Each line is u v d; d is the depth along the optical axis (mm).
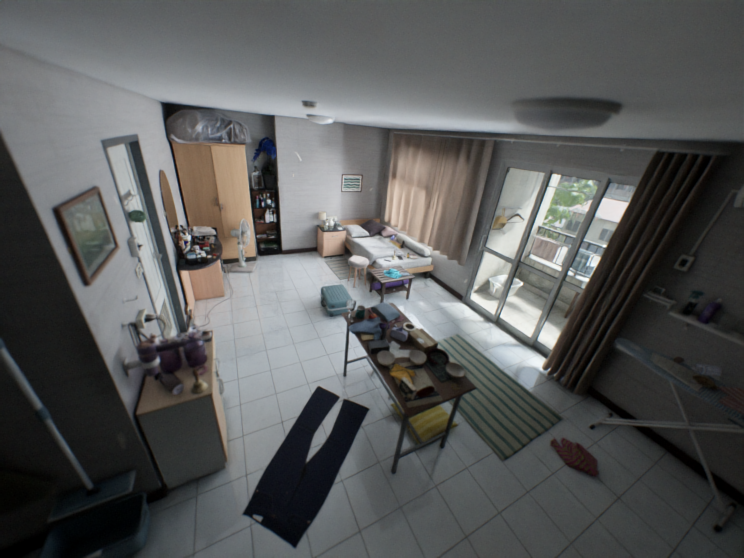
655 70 533
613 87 689
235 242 4634
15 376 1080
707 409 2120
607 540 1768
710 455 2137
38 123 1032
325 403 2468
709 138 1724
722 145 1902
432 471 2041
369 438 2222
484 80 739
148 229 2557
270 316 3533
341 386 2653
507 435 2342
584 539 1762
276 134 4380
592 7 328
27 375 1157
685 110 900
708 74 529
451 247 4095
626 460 2245
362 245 4861
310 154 4734
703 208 2011
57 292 1079
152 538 1595
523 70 612
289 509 1762
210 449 1808
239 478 1897
